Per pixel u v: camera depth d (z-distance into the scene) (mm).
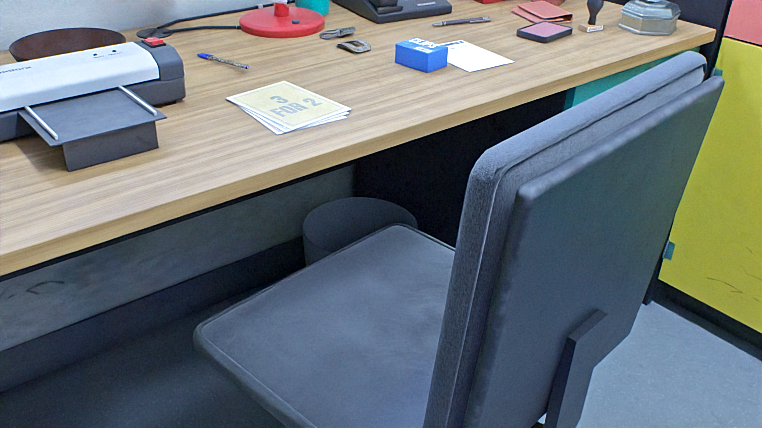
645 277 967
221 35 1411
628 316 995
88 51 1065
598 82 1360
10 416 1531
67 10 1359
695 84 838
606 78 1372
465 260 643
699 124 832
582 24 1488
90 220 814
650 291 1884
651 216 859
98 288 1645
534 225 617
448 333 695
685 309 1898
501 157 599
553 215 638
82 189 875
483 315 684
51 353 1628
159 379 1635
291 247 1960
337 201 1745
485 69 1276
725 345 1778
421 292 1171
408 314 1119
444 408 744
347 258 1232
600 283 831
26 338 1583
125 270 1671
